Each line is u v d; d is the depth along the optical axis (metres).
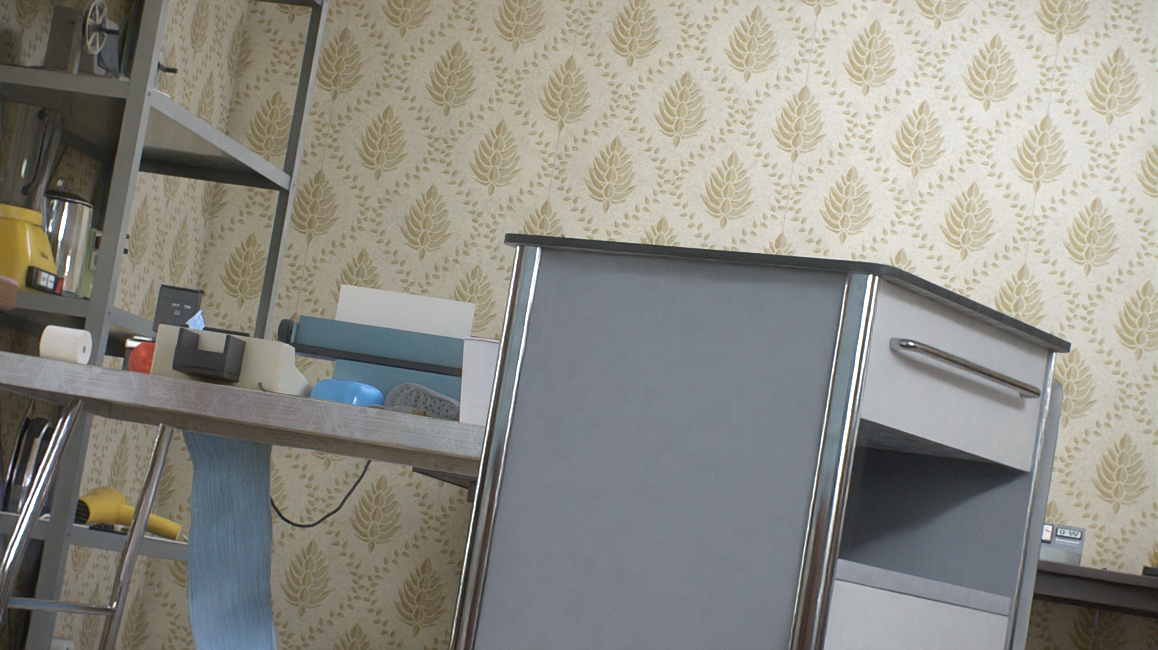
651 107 6.329
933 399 2.743
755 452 2.648
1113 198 6.118
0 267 4.903
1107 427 6.056
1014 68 6.193
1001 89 6.193
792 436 2.631
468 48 6.424
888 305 2.647
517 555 2.767
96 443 5.986
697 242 6.270
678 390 2.704
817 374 2.628
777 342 2.656
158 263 6.197
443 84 6.424
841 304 2.628
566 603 2.728
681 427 2.695
